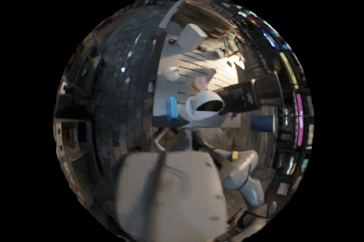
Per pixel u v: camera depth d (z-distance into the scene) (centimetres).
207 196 5.2
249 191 22.5
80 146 41.6
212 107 29.2
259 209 12.8
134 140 102.0
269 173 151.8
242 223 11.8
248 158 30.9
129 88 97.4
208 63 40.7
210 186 6.0
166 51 31.6
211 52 42.2
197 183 6.3
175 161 8.4
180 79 34.6
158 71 31.0
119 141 93.6
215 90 40.2
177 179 6.7
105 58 72.3
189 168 7.7
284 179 85.1
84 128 57.3
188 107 34.5
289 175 76.8
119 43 77.3
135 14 61.7
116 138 91.8
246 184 23.8
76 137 34.7
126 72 93.2
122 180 5.7
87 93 54.9
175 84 33.9
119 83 90.7
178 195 5.3
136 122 103.0
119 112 93.6
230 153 40.6
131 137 100.3
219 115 41.8
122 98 94.2
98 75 72.7
